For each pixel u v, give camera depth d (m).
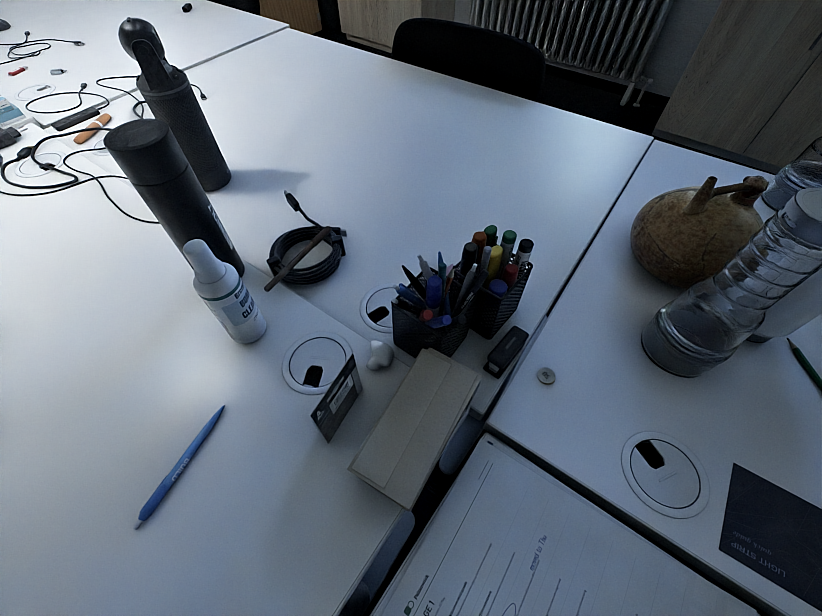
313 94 0.987
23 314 0.555
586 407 0.484
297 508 0.402
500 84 1.023
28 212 0.692
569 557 0.391
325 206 0.720
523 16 2.424
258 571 0.370
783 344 0.536
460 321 0.396
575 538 0.400
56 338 0.530
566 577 0.381
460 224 0.687
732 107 1.870
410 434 0.392
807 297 0.449
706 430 0.465
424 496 1.084
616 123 2.284
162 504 0.405
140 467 0.428
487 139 0.853
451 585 0.379
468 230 0.677
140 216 0.683
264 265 0.631
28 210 0.695
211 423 0.449
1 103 0.839
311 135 0.869
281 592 0.360
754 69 1.737
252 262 0.635
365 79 1.036
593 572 0.383
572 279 0.610
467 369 0.440
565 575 0.382
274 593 0.360
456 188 0.749
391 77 1.042
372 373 0.495
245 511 0.401
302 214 0.651
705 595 0.369
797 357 0.523
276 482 0.417
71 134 0.852
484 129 0.878
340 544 0.383
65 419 0.461
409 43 1.093
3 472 0.426
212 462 0.430
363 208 0.715
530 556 0.392
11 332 0.537
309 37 1.217
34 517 0.399
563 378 0.508
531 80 0.963
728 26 1.699
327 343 0.521
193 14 1.336
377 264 0.630
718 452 0.450
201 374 0.496
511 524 0.409
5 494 0.412
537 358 0.526
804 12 1.543
